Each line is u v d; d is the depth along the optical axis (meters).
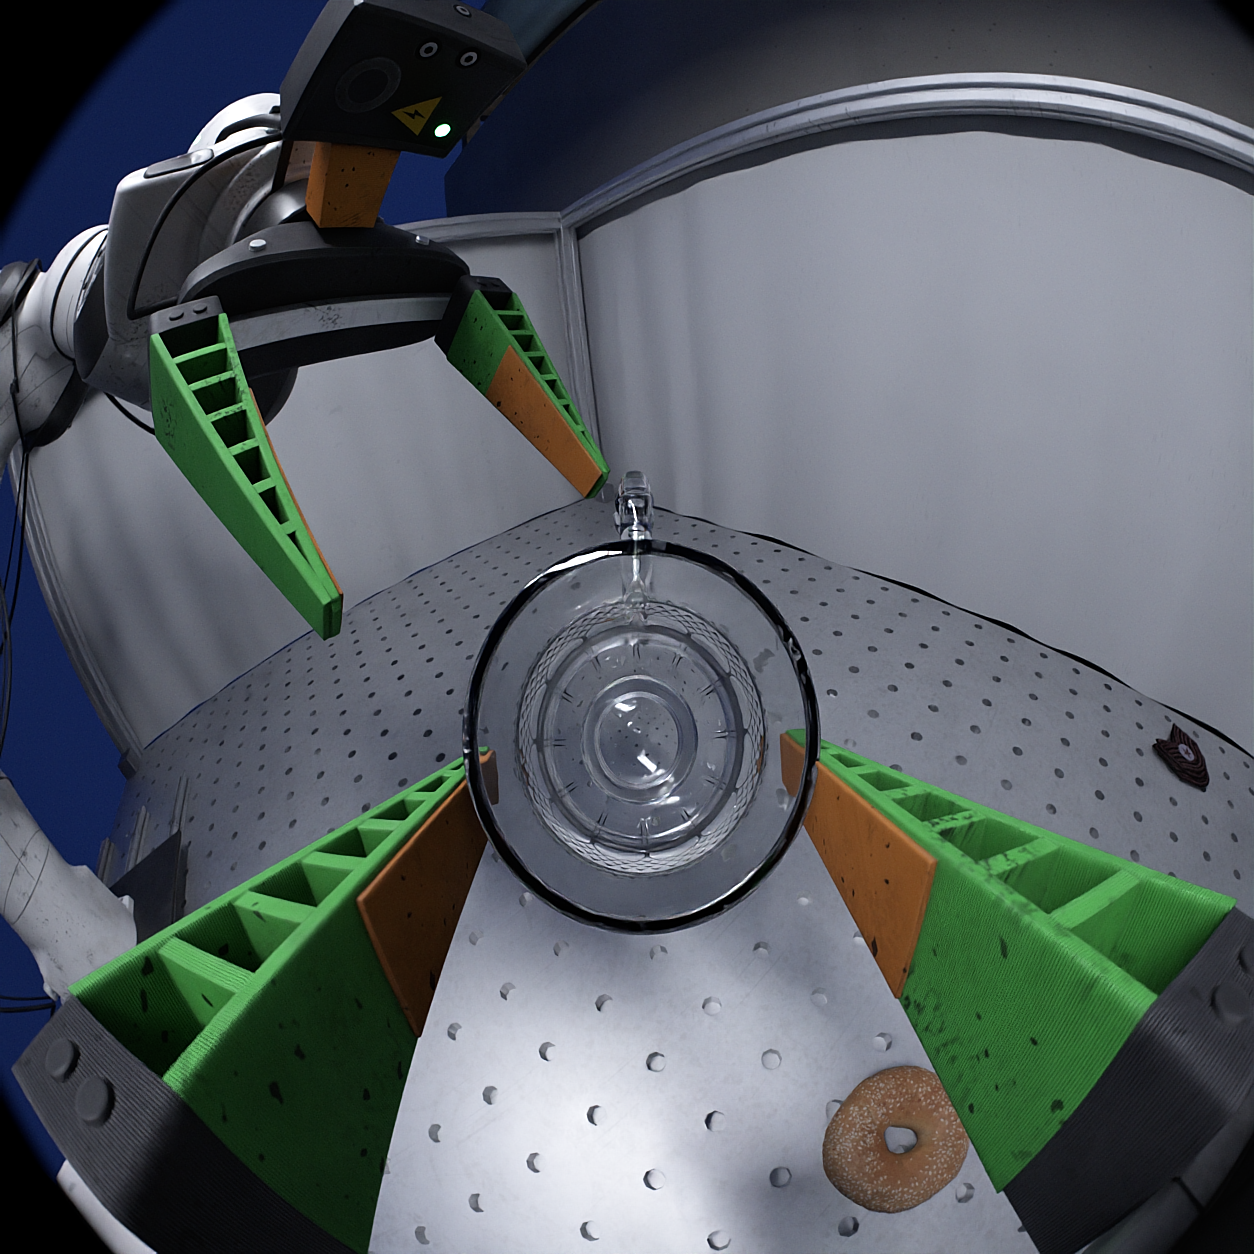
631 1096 0.204
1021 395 0.408
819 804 0.082
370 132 0.059
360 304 0.102
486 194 1.077
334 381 0.594
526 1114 0.191
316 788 0.402
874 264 0.452
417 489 0.808
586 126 0.707
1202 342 0.200
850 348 0.538
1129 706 0.396
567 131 0.746
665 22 0.426
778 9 0.318
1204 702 0.338
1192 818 0.260
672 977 0.266
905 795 0.064
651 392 0.865
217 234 0.059
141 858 0.273
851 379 0.560
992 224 0.319
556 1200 0.149
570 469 0.148
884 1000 0.236
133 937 0.169
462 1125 0.178
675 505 0.952
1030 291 0.336
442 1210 0.129
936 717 0.432
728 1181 0.161
